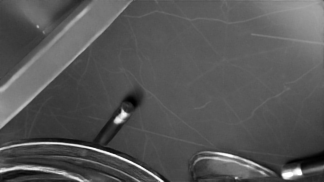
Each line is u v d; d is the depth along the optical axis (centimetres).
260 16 40.8
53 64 31.2
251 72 43.6
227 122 47.0
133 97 49.8
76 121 54.3
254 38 42.0
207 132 48.4
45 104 54.8
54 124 55.8
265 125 45.6
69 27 31.4
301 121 44.0
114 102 51.0
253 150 47.4
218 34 43.0
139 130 51.5
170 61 46.1
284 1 39.5
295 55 41.3
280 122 44.9
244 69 43.7
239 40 42.6
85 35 31.5
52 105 54.5
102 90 50.8
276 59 42.1
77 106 53.1
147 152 52.6
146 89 48.7
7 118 30.9
